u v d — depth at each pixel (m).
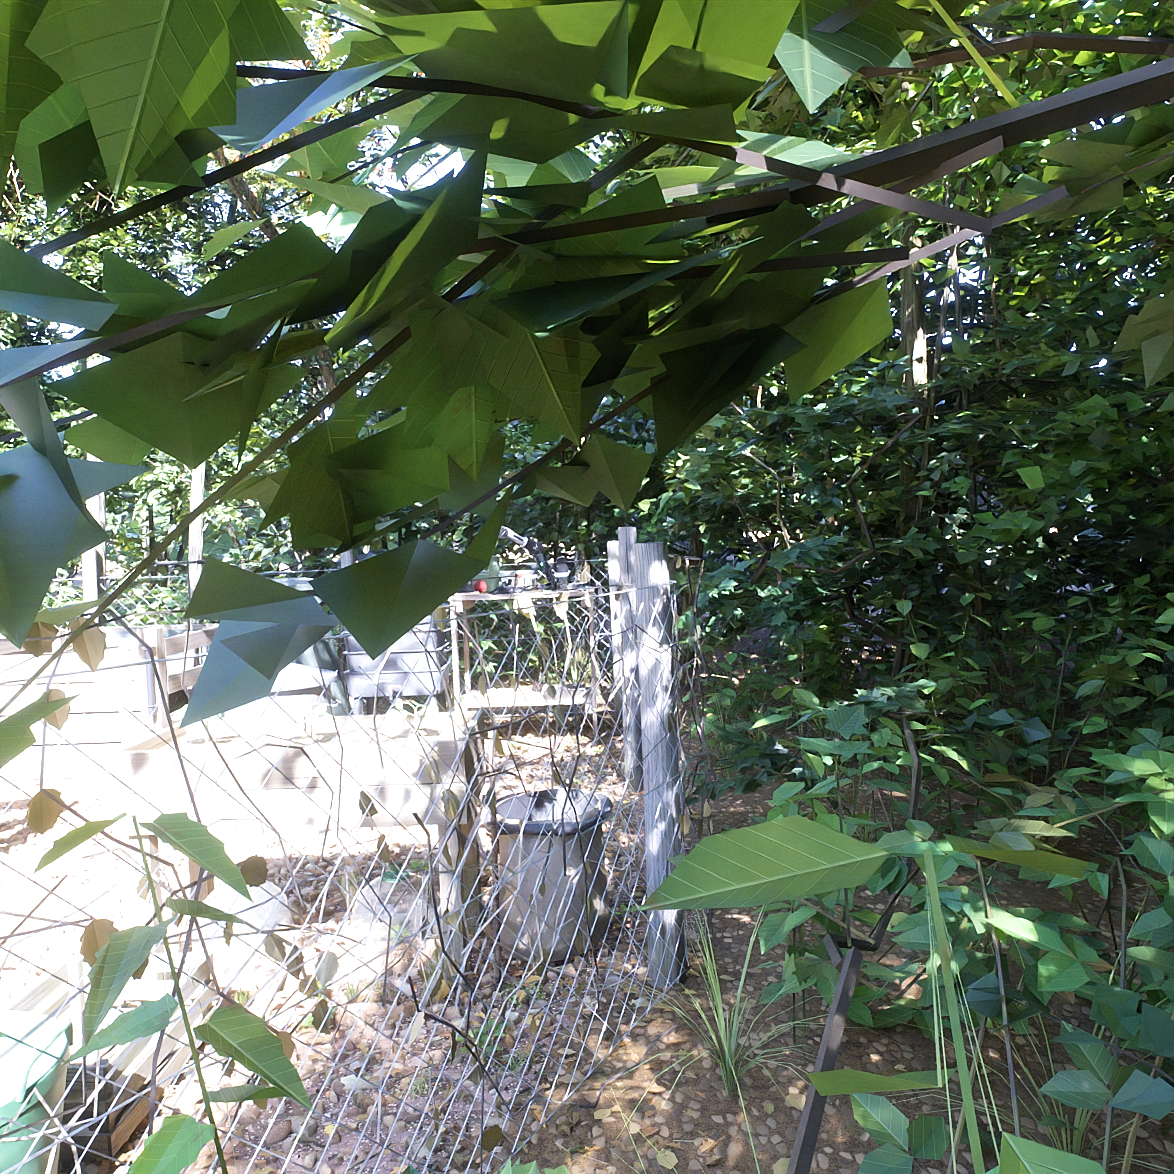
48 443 0.321
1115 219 3.555
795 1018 1.929
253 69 0.232
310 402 6.590
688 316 0.389
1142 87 0.284
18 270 0.246
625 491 0.456
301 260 0.258
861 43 0.267
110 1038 0.600
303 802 2.202
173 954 2.082
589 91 0.240
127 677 4.534
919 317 4.383
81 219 5.431
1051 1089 1.023
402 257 0.229
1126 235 2.652
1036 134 0.293
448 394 0.338
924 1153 1.148
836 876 0.278
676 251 0.350
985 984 1.230
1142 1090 0.923
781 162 0.271
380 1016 2.157
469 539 6.355
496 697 5.045
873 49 0.265
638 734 3.905
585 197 0.274
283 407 5.900
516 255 0.330
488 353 0.319
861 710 1.597
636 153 0.287
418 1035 2.056
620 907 2.660
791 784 1.834
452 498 0.472
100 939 0.852
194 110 0.186
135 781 2.203
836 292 0.392
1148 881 1.840
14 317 5.441
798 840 0.300
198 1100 1.798
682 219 0.298
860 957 1.122
